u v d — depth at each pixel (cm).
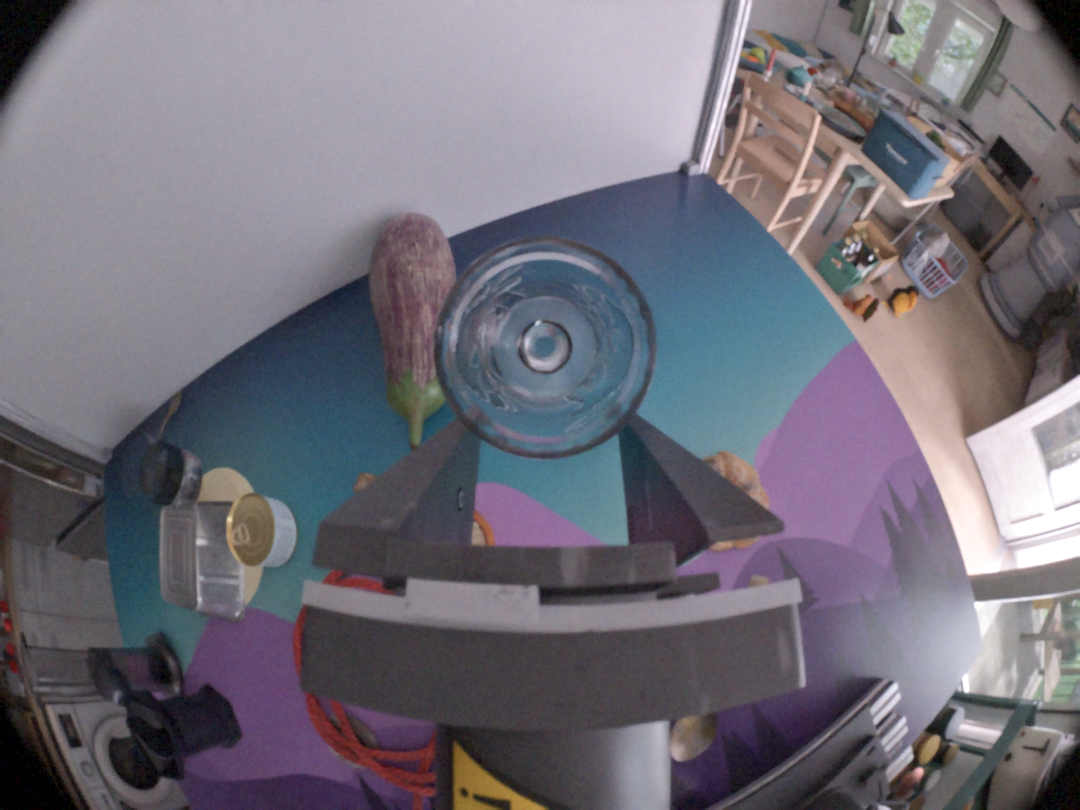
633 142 44.2
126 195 16.5
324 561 6.3
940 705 19.2
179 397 39.6
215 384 40.4
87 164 10.3
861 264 143.8
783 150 131.3
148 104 11.7
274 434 37.2
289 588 30.6
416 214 36.2
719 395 37.2
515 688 5.2
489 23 23.4
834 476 33.2
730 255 44.6
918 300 153.1
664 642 5.6
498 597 5.7
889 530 30.2
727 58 32.1
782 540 31.2
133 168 15.2
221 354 41.3
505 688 5.1
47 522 30.8
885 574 28.4
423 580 5.8
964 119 131.3
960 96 121.2
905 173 77.3
